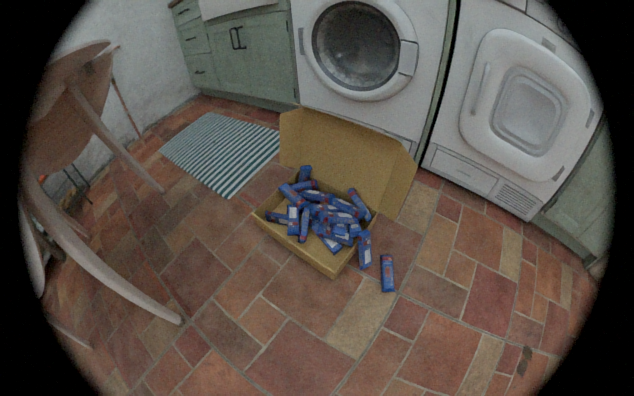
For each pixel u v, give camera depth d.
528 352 0.298
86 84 0.342
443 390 0.327
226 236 0.696
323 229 0.622
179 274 0.599
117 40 0.709
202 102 1.460
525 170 0.488
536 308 0.393
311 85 0.890
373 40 0.906
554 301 0.373
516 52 0.300
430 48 0.501
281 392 0.378
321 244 0.664
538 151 0.418
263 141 1.019
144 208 0.792
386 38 0.851
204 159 0.966
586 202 0.319
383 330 0.481
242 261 0.637
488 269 0.543
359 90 0.737
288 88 0.951
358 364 0.426
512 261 0.539
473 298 0.493
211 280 0.591
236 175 0.876
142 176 0.692
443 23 0.415
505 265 0.537
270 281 0.594
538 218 0.590
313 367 0.427
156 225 0.730
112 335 0.399
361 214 0.597
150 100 1.205
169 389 0.330
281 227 0.711
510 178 0.582
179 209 0.780
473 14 0.333
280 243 0.674
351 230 0.617
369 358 0.433
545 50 0.224
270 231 0.655
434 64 0.531
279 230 0.704
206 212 0.766
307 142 0.691
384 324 0.492
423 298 0.525
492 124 0.501
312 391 0.381
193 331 0.478
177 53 1.192
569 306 0.317
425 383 0.357
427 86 0.601
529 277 0.479
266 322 0.512
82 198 0.874
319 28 0.641
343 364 0.429
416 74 0.595
